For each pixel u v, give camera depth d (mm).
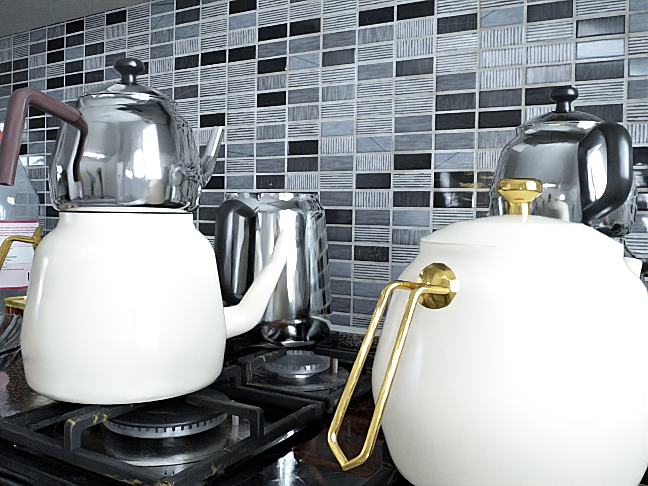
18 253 1024
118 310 431
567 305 267
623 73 665
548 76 706
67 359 428
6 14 1084
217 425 493
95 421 420
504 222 304
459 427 271
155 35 1013
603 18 673
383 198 816
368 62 820
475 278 283
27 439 427
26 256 1036
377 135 817
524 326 267
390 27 802
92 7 1048
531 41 714
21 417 467
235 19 929
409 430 293
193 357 461
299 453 444
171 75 998
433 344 286
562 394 259
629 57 662
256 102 914
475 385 269
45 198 1172
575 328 265
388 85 807
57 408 496
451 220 770
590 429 257
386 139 811
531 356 263
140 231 454
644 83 655
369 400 575
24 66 1195
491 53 738
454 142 765
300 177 880
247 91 922
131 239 445
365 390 608
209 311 481
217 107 952
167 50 1001
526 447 260
